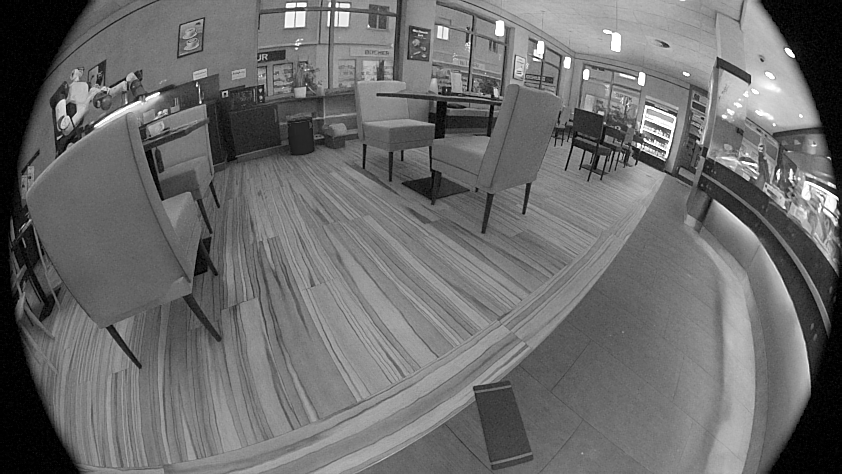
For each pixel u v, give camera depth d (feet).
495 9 12.708
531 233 5.115
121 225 1.124
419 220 5.277
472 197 6.440
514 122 3.642
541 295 3.596
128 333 1.976
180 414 1.489
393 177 7.352
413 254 4.300
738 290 3.417
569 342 2.858
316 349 2.652
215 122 6.971
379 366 2.566
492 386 2.397
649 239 5.364
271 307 3.078
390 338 2.893
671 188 11.770
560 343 2.854
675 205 8.628
